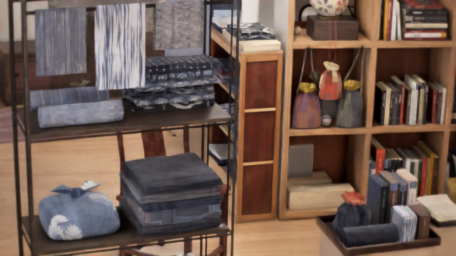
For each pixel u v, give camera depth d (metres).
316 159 6.993
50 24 3.837
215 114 4.212
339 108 6.506
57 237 4.131
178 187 4.211
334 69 6.369
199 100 4.322
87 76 9.105
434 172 6.788
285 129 6.464
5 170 7.386
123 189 4.481
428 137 6.966
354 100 6.491
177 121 4.110
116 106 4.044
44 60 3.873
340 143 6.987
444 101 6.628
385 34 6.412
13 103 4.228
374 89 6.710
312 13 6.617
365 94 6.550
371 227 5.326
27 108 3.843
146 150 5.565
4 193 6.962
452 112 6.669
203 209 4.306
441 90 6.642
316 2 6.306
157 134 5.465
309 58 6.755
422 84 6.577
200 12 4.038
